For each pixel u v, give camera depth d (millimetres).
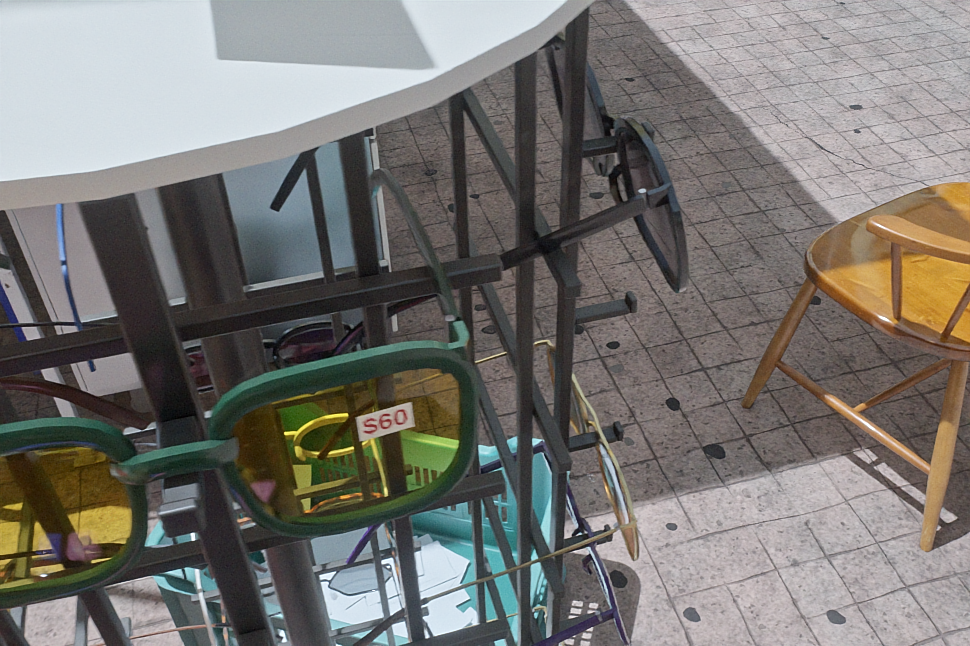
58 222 424
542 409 389
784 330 1900
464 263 248
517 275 346
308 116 183
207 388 621
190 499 190
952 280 1711
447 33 210
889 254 1766
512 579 533
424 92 194
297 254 1824
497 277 250
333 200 1770
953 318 1543
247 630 270
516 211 329
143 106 188
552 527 538
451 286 231
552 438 377
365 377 199
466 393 212
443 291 223
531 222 329
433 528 1818
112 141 178
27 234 1646
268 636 274
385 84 192
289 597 497
